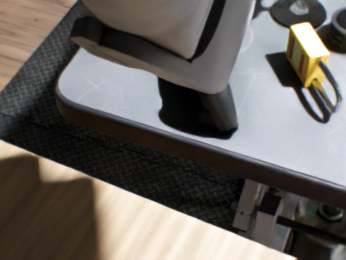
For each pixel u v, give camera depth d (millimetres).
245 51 658
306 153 570
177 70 363
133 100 611
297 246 1233
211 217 1584
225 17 387
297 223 1050
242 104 609
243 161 568
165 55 355
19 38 2035
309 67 605
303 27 624
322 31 680
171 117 597
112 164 1691
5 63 1958
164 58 355
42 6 2142
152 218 551
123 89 620
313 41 610
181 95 616
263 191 1136
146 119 595
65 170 584
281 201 1051
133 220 549
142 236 539
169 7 303
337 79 632
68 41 2012
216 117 565
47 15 2112
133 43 347
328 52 658
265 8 705
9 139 1745
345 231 1175
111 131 610
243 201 1052
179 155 596
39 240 536
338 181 550
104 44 351
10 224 546
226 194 1630
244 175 580
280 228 1462
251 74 636
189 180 1663
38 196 565
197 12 339
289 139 580
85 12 351
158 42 345
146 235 540
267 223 1047
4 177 579
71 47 1994
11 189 570
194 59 373
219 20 383
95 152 1717
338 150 572
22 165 588
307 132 586
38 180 577
